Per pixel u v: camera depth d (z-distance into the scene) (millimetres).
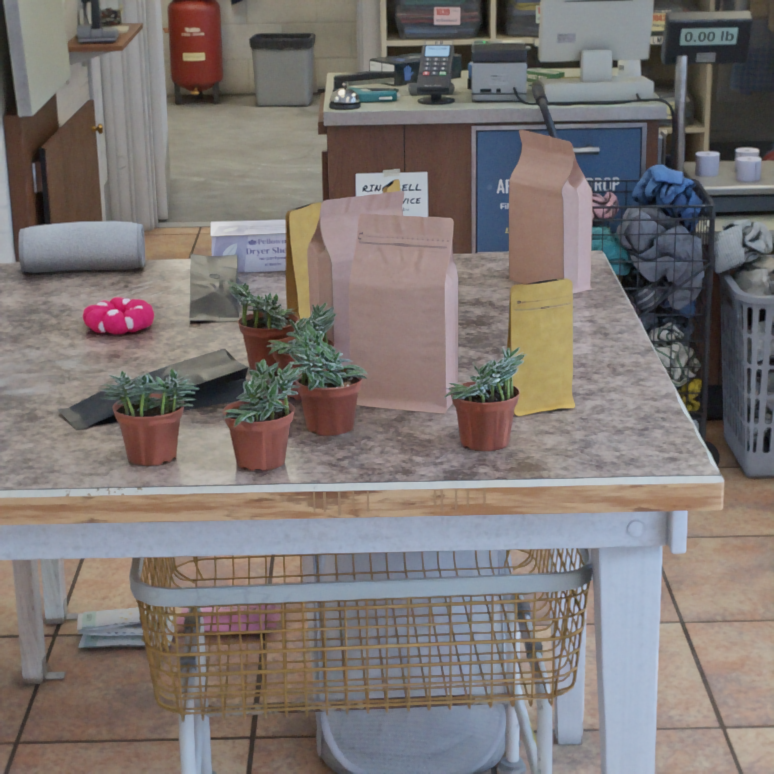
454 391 2223
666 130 6652
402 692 3256
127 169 7078
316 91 10386
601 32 4668
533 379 2361
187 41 9890
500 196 4727
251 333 2532
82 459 2234
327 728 3150
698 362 4496
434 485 2147
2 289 3005
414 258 2351
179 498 2145
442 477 2156
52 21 4965
